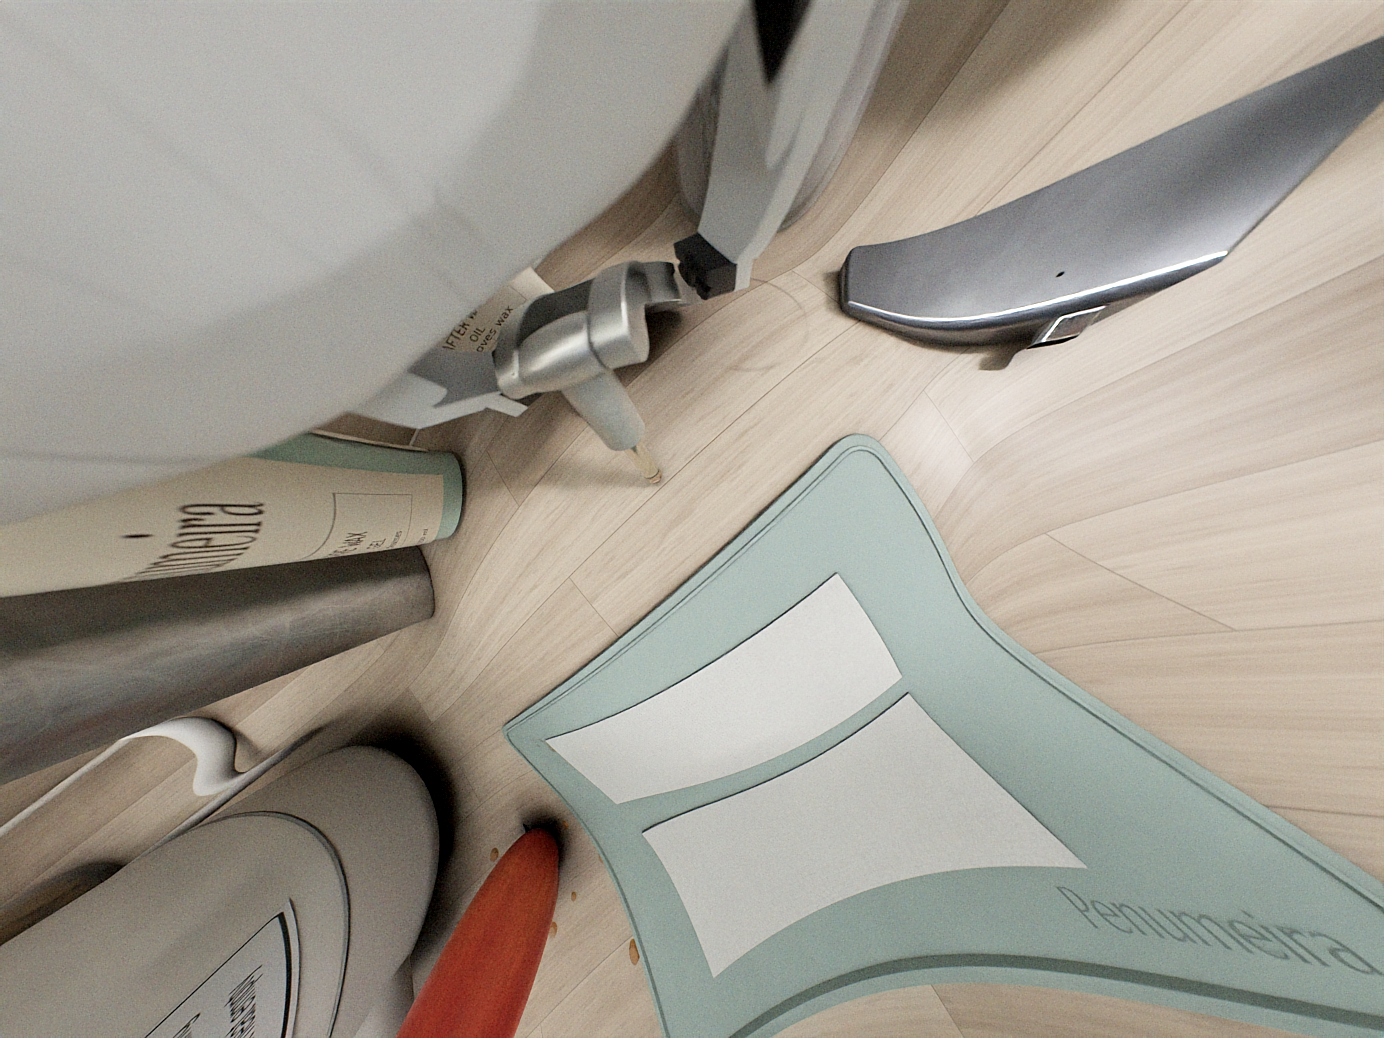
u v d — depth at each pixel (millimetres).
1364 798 76
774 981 112
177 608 85
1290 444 71
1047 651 81
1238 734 77
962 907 93
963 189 77
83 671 79
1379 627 73
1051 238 68
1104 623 78
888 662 91
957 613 84
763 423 99
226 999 119
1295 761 77
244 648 89
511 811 152
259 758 197
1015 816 85
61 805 225
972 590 84
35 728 78
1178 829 79
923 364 82
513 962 115
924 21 79
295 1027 125
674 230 97
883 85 81
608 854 131
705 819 113
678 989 124
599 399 57
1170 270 66
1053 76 75
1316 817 78
